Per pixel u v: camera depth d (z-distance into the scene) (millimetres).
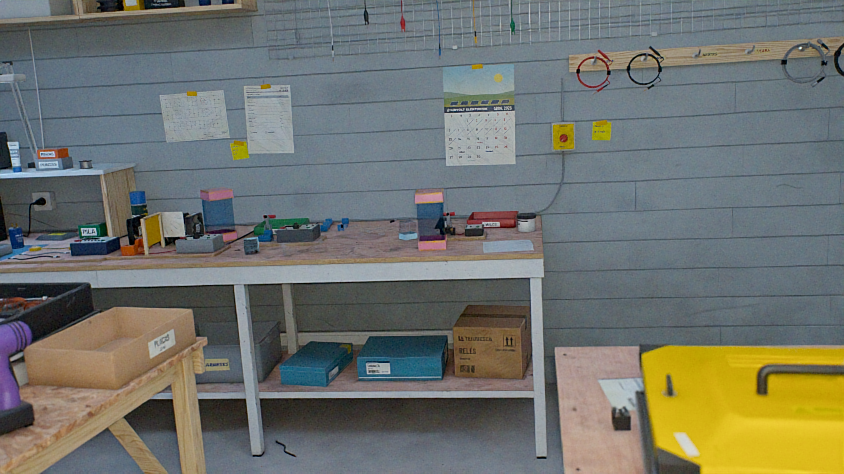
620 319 3585
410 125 3525
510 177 3515
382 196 3608
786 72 3215
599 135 3427
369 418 3437
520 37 3377
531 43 3386
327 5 3462
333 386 3226
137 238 3379
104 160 3742
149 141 3696
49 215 3838
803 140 3329
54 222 3842
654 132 3397
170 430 3445
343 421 3424
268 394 3211
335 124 3567
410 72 3476
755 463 911
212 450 3234
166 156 3700
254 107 3596
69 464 3197
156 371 1853
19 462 1461
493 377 3208
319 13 3465
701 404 1069
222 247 3190
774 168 3366
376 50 3475
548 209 3524
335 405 3593
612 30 3333
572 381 1582
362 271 2929
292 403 3645
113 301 3889
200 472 2086
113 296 3884
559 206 3515
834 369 1018
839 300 3446
